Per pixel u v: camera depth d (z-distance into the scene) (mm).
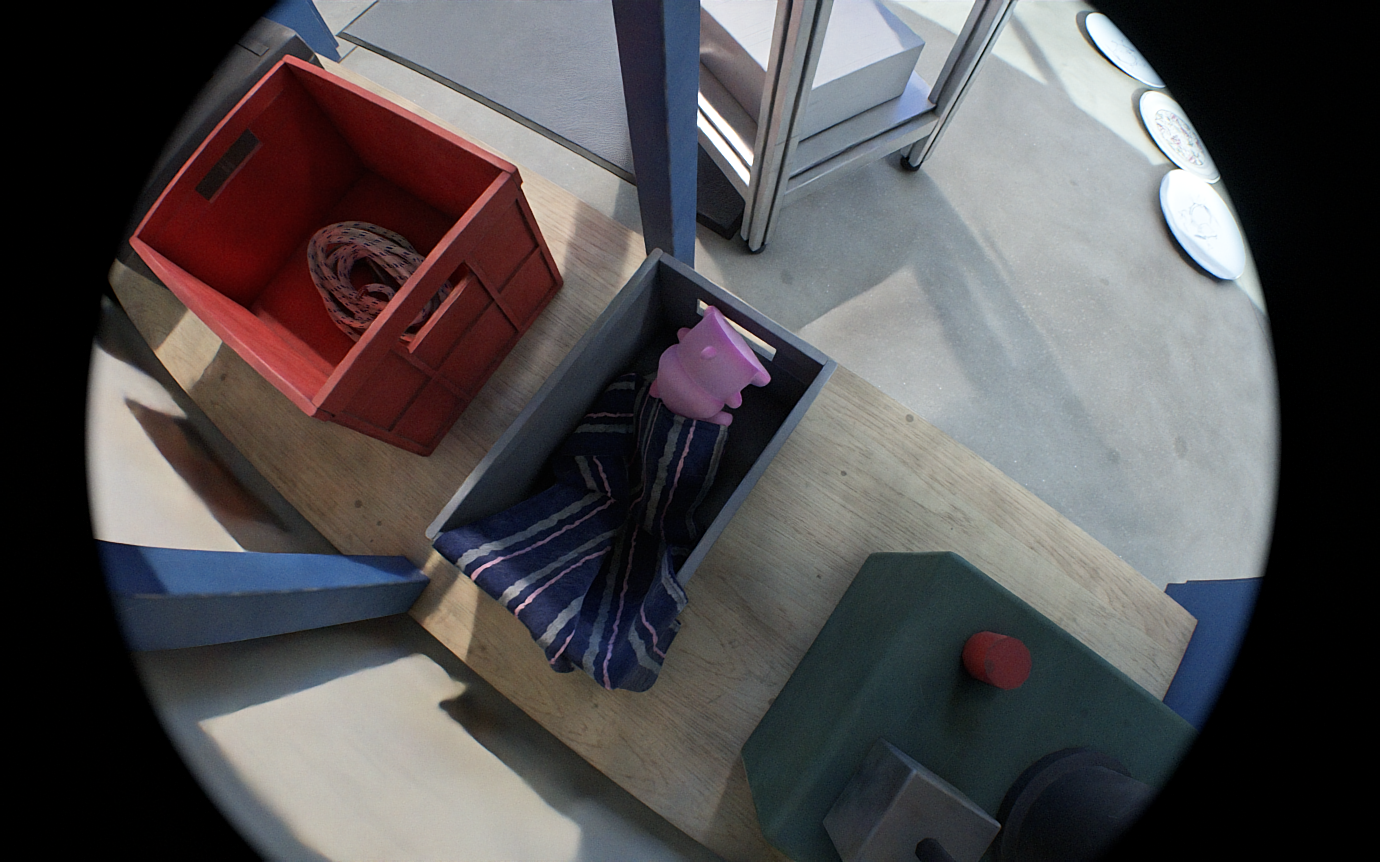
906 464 632
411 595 581
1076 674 389
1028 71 988
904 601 430
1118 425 812
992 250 885
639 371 658
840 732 386
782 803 380
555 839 449
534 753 572
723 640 589
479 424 649
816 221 899
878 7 697
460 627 594
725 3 697
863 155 766
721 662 584
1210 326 854
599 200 913
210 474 601
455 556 451
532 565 494
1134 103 979
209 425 724
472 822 399
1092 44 1021
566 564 510
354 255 649
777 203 757
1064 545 607
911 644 398
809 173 756
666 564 476
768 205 748
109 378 558
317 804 305
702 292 521
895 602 446
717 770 557
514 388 659
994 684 358
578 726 569
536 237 574
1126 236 895
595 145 935
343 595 446
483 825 404
